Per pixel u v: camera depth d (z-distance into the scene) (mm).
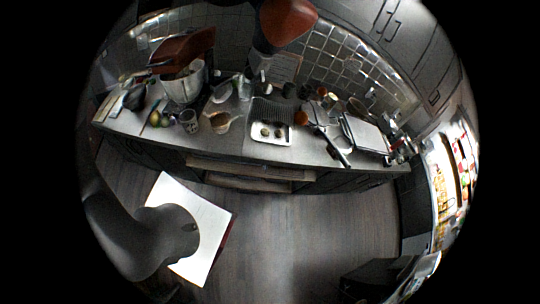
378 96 883
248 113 618
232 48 643
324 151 613
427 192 975
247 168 777
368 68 684
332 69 758
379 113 1057
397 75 641
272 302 569
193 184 1121
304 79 856
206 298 412
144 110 448
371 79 758
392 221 1405
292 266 900
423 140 1412
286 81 702
